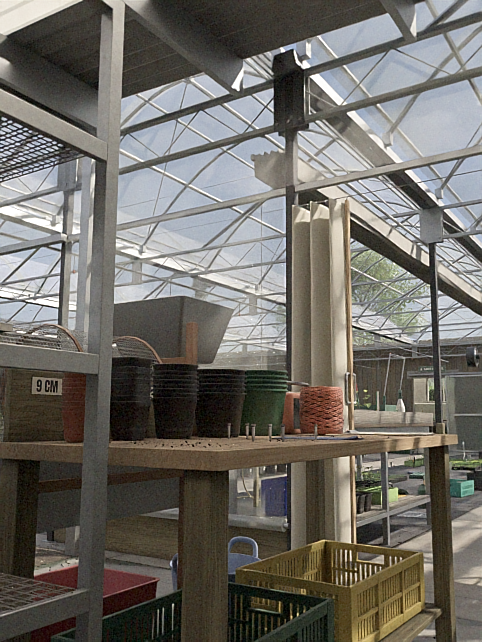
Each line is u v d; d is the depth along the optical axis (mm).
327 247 3701
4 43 3812
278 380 2046
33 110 967
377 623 1917
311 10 3541
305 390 2149
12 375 1440
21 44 3915
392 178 5774
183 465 1120
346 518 3329
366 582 1865
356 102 3682
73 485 1687
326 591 1821
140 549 4136
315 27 3686
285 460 1278
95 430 1027
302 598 1702
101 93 1126
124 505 1862
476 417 17505
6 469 1408
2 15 3695
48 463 1641
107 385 1055
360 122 4738
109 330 1068
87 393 1048
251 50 3932
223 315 2428
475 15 3361
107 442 1045
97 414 1031
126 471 1880
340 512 3308
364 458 14560
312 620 1559
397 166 3497
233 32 3724
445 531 2308
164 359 2227
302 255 3695
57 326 1903
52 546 4379
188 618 1097
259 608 1948
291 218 3815
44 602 917
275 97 3991
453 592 2307
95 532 1008
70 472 1700
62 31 3831
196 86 6600
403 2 3225
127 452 1195
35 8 3588
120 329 2384
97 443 1026
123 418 1538
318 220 3647
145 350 2123
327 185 3735
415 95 5106
